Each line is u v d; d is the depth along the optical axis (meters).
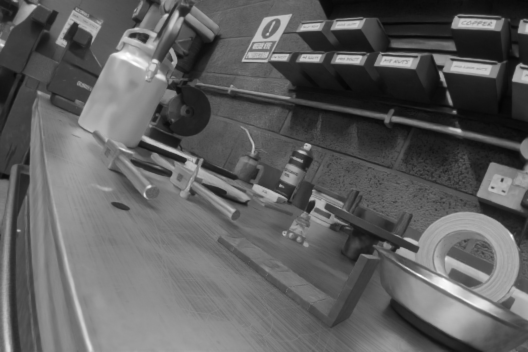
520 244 0.476
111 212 0.150
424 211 0.668
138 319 0.080
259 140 1.133
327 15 1.074
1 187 1.880
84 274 0.087
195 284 0.118
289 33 1.225
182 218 0.203
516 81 0.455
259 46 1.331
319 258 0.286
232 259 0.168
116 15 2.717
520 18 0.616
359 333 0.143
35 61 0.488
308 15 1.173
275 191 0.821
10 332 0.120
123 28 2.806
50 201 0.128
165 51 0.366
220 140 1.309
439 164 0.676
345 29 0.767
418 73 0.613
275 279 0.158
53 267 0.108
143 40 1.427
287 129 1.049
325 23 0.831
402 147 0.753
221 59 1.545
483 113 0.624
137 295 0.091
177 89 1.019
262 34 1.347
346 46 0.851
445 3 0.775
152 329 0.079
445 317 0.166
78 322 0.068
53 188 0.141
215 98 1.455
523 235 0.476
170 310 0.092
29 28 0.449
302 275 0.202
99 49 2.735
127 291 0.091
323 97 0.982
